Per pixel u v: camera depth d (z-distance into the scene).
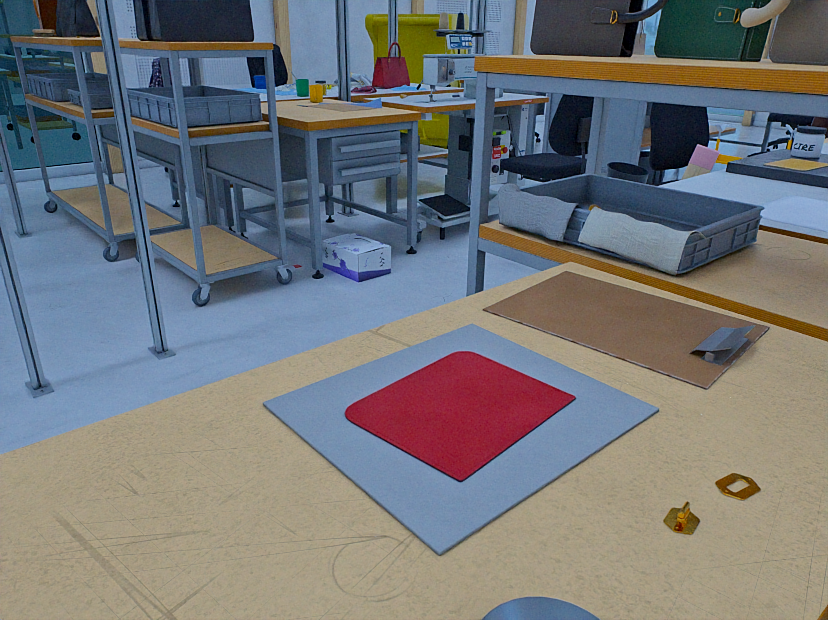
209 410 0.668
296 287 3.053
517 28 8.078
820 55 0.948
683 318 0.892
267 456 0.597
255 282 3.108
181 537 0.500
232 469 0.578
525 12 8.026
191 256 3.029
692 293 1.010
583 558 0.484
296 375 0.738
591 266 1.145
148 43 2.527
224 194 3.749
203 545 0.492
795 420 0.662
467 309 0.921
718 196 1.593
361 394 0.693
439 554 0.484
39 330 2.587
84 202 3.960
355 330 2.617
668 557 0.486
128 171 2.121
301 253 3.524
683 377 0.737
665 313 0.907
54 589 0.452
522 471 0.574
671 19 1.189
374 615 0.435
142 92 2.784
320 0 6.280
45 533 0.502
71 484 0.557
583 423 0.646
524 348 0.799
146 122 2.784
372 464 0.581
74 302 2.857
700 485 0.564
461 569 0.473
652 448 0.614
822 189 1.679
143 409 0.669
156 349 2.395
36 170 5.150
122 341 2.503
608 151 4.886
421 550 0.490
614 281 1.032
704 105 0.923
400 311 2.801
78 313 2.746
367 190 4.958
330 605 0.442
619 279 1.041
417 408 0.664
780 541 0.503
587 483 0.565
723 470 0.584
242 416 0.658
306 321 2.694
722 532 0.511
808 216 1.420
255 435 0.628
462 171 3.961
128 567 0.471
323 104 3.531
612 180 1.416
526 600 0.424
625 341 0.823
